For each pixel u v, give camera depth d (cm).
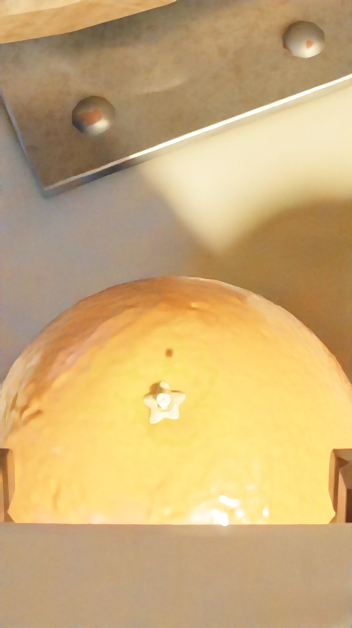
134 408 23.7
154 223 34.5
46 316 33.5
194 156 35.3
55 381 24.4
